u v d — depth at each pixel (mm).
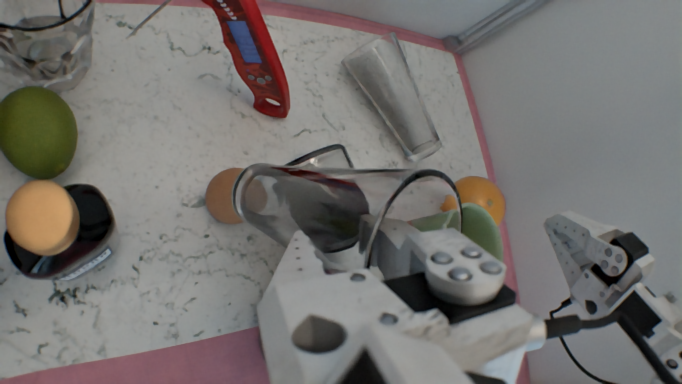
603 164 387
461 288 87
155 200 276
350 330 77
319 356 69
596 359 402
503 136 510
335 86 398
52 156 196
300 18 393
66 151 207
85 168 249
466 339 79
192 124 304
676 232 316
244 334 294
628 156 357
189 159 297
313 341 86
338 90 399
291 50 376
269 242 322
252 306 302
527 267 496
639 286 198
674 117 306
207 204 274
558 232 279
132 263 257
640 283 205
